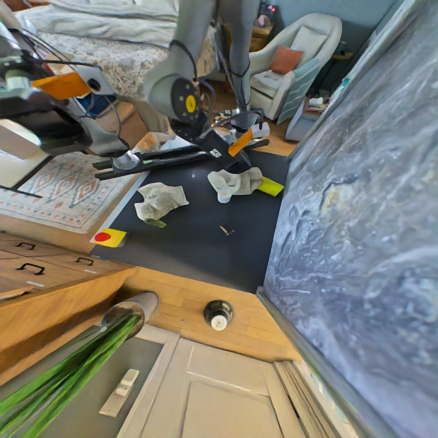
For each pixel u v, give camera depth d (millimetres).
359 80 328
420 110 173
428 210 132
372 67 300
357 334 149
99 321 866
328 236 241
